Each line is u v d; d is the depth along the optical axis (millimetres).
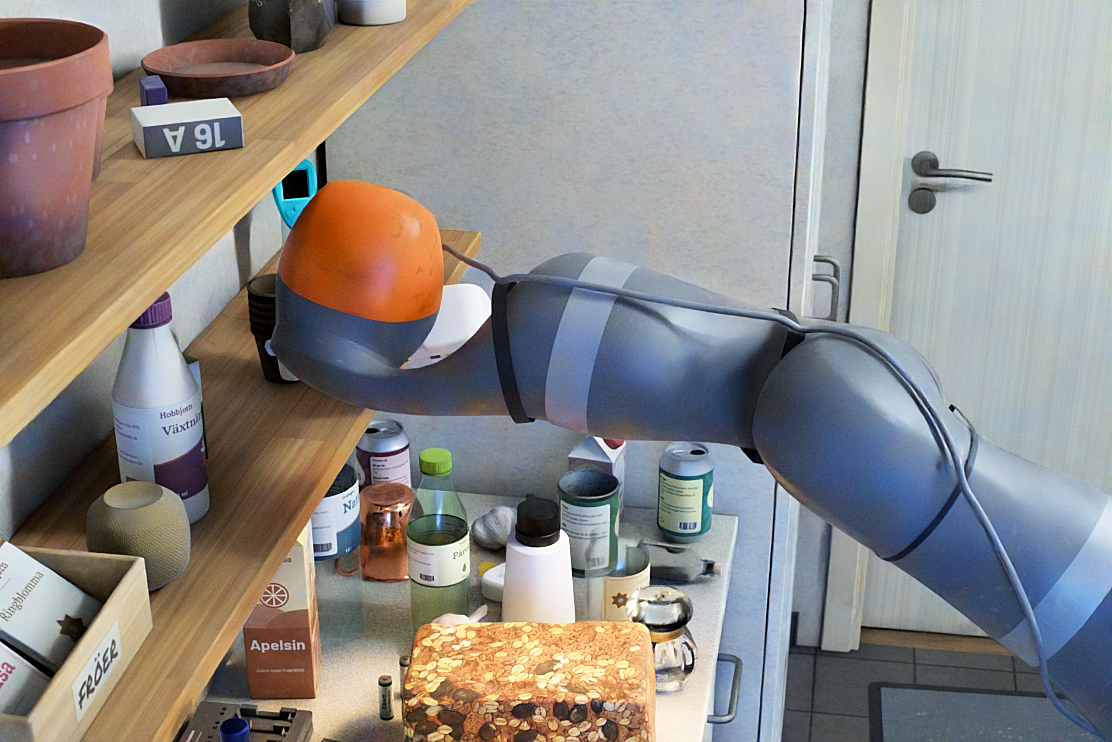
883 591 3443
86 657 1082
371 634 1859
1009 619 1179
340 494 1765
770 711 2246
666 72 1912
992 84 2983
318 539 1774
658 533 2068
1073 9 2904
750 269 1993
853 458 1138
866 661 3382
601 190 1984
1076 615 1156
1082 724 1222
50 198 1001
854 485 1142
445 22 1725
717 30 1883
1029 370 3193
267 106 1369
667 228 1989
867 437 1136
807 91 1895
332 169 2030
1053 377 3191
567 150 1971
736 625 2198
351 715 1720
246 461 1441
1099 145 2994
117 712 1108
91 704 1093
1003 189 3059
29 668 1097
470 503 2134
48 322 951
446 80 1960
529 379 1250
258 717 1686
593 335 1229
